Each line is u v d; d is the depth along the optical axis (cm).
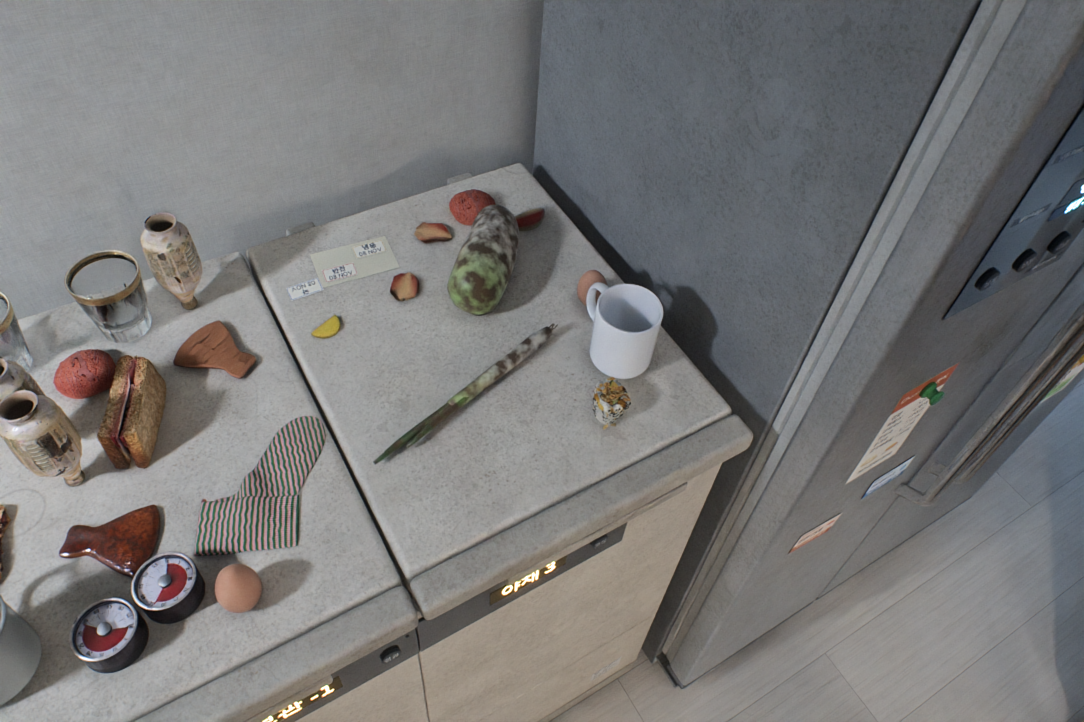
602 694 170.0
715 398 101.7
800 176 82.8
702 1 86.3
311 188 121.8
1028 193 70.0
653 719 167.6
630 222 115.3
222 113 106.0
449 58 118.9
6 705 73.0
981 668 179.9
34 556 82.0
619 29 101.1
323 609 80.8
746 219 92.7
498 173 126.8
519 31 122.3
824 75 75.5
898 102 69.6
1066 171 71.3
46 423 77.8
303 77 108.6
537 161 134.3
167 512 86.1
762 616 152.1
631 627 145.9
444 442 94.4
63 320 101.5
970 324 89.6
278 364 99.8
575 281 113.0
